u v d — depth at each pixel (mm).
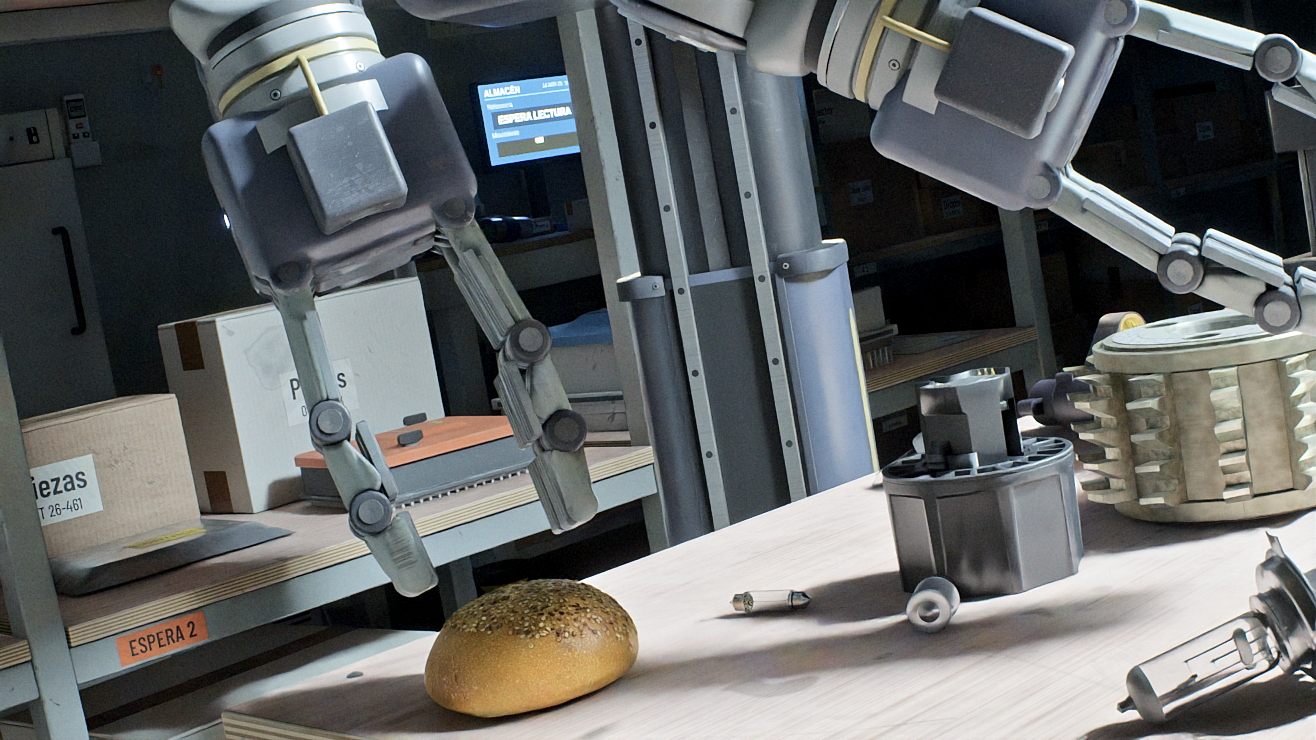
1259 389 697
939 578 643
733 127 1311
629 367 2040
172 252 3951
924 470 686
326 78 643
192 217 3988
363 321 2156
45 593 1545
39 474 1867
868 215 4887
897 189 4991
